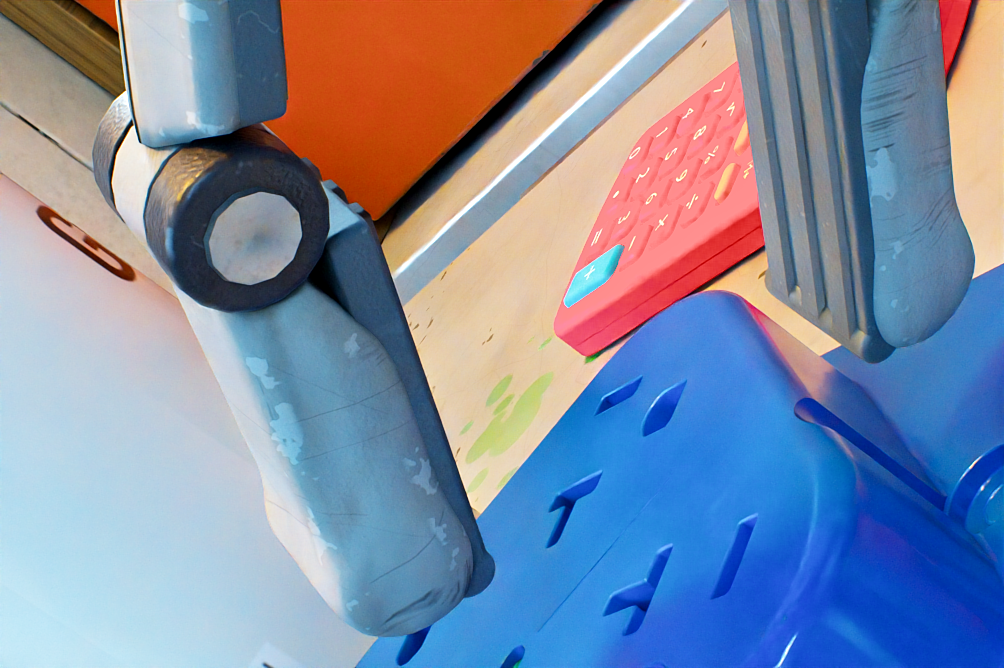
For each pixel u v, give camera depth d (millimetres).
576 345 378
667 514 174
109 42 605
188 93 123
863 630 145
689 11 495
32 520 262
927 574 150
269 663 272
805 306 169
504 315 454
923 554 151
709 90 389
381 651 218
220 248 126
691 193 354
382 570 145
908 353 198
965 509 173
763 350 180
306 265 130
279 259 129
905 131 153
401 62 578
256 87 124
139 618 267
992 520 168
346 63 584
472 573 152
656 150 393
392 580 146
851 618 145
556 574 188
